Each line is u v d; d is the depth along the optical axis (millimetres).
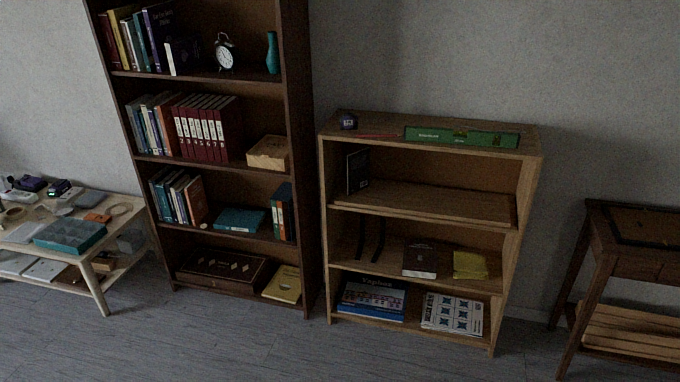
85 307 2383
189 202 2110
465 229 2045
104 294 2462
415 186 1923
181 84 2056
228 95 2017
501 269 1962
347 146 1986
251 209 2298
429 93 1773
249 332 2214
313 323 2253
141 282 2536
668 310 1995
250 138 2110
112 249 2574
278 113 1995
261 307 2353
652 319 1904
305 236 2057
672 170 1672
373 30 1704
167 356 2105
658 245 1521
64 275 2369
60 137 2488
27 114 2464
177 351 2128
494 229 1695
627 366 2001
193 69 1789
